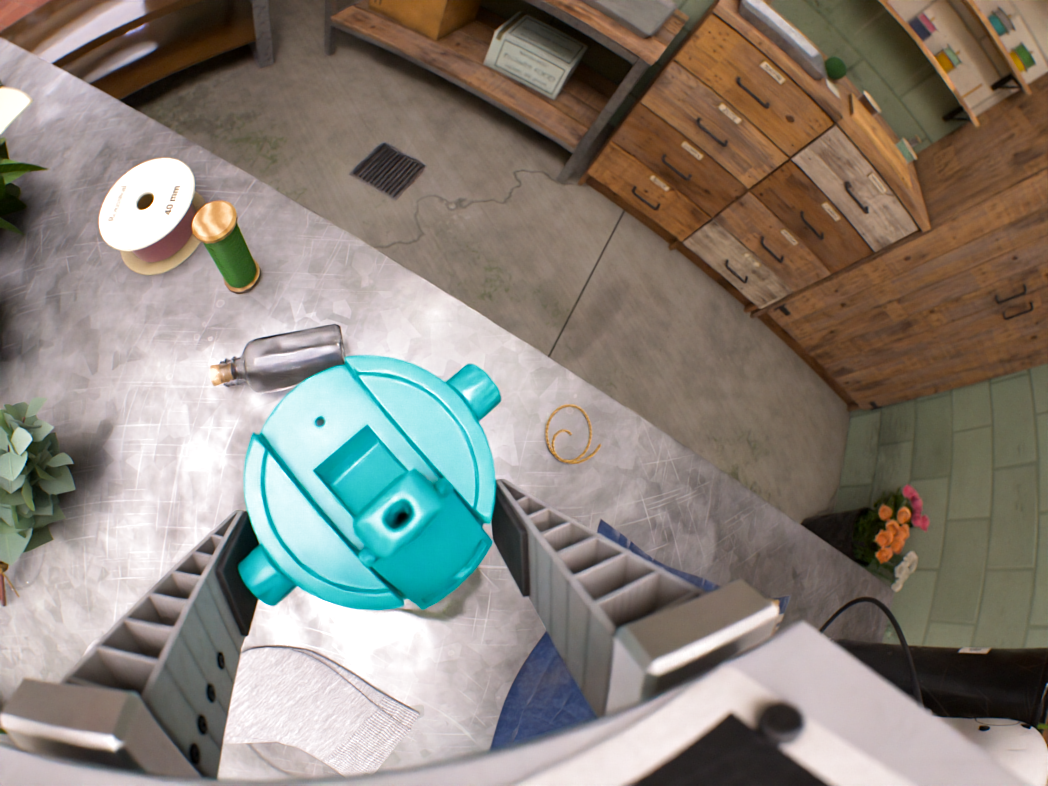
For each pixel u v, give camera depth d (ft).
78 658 0.587
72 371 0.746
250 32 3.582
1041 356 3.068
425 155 4.600
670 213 4.915
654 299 5.240
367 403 0.372
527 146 5.135
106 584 0.681
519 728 0.954
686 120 3.732
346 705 0.823
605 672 0.227
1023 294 2.699
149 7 2.282
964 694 0.693
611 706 0.213
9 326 0.665
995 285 2.991
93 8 2.008
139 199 0.775
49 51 1.784
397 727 0.849
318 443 0.349
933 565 3.716
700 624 0.200
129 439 0.788
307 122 4.175
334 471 0.368
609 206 5.350
